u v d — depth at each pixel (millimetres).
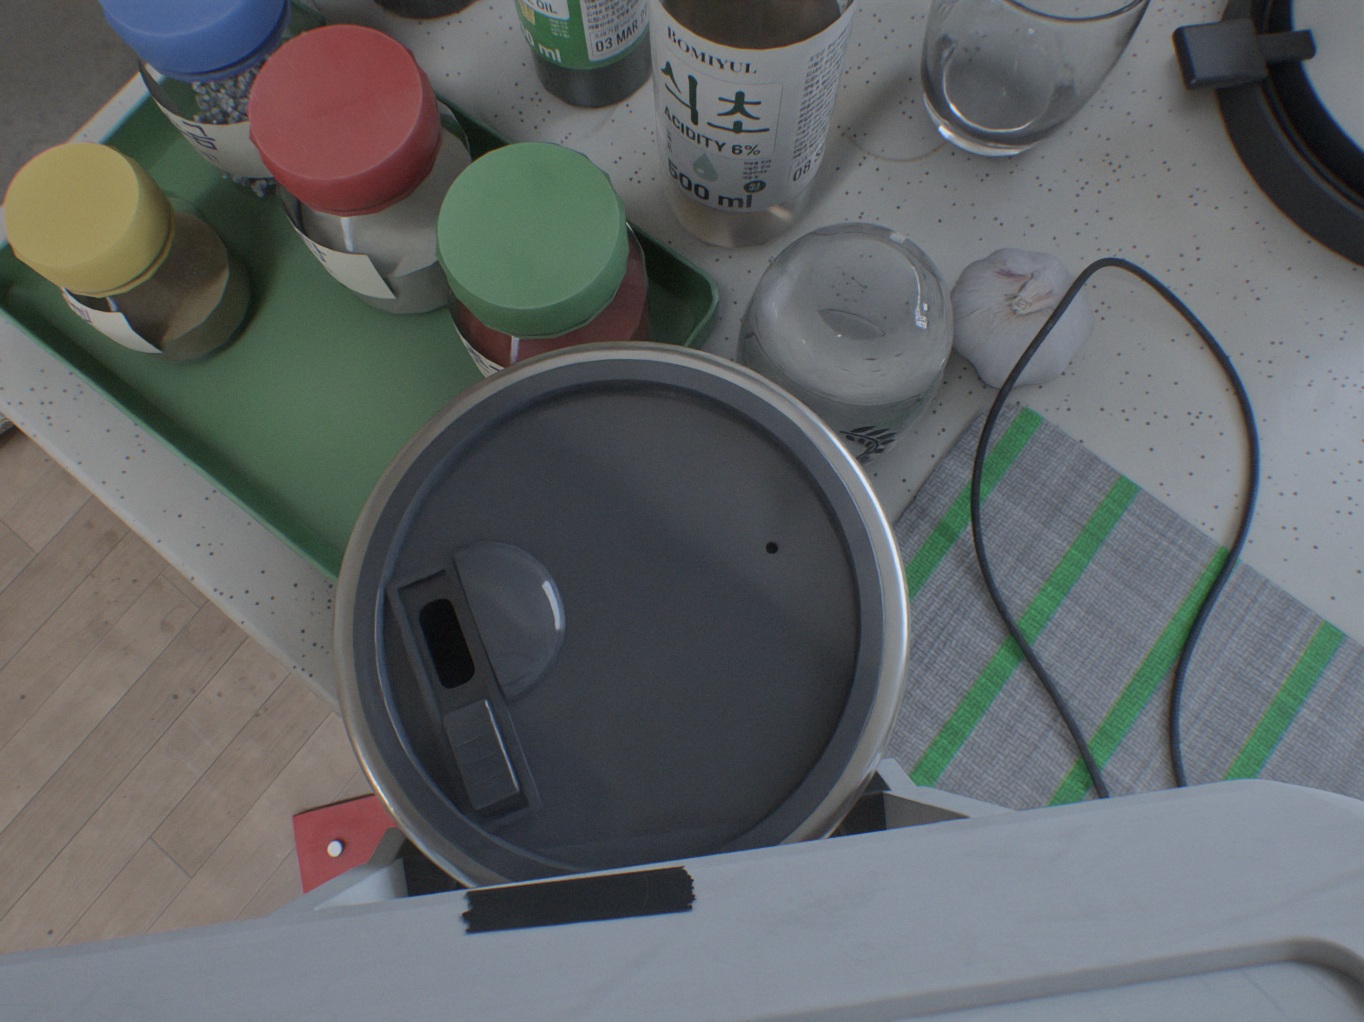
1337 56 328
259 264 371
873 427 288
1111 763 320
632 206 375
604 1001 100
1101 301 360
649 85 387
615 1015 98
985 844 123
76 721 1179
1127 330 357
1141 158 373
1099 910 105
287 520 345
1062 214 369
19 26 448
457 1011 102
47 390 364
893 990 96
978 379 354
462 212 275
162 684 1186
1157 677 326
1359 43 319
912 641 331
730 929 111
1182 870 111
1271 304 358
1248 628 329
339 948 117
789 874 122
